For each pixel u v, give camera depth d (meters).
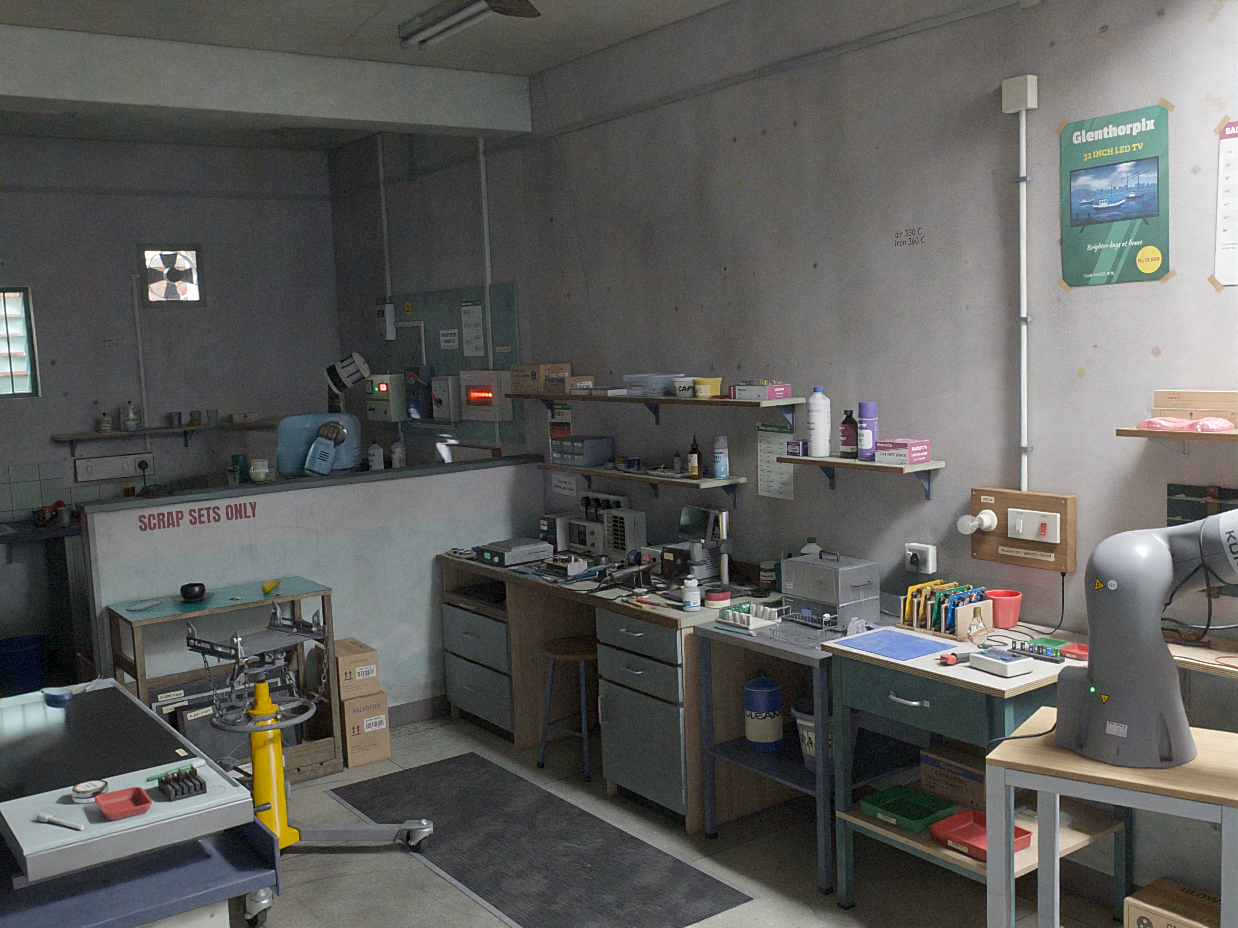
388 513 5.399
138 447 6.990
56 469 6.733
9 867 2.394
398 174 6.776
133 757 2.611
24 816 2.308
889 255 3.975
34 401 6.656
